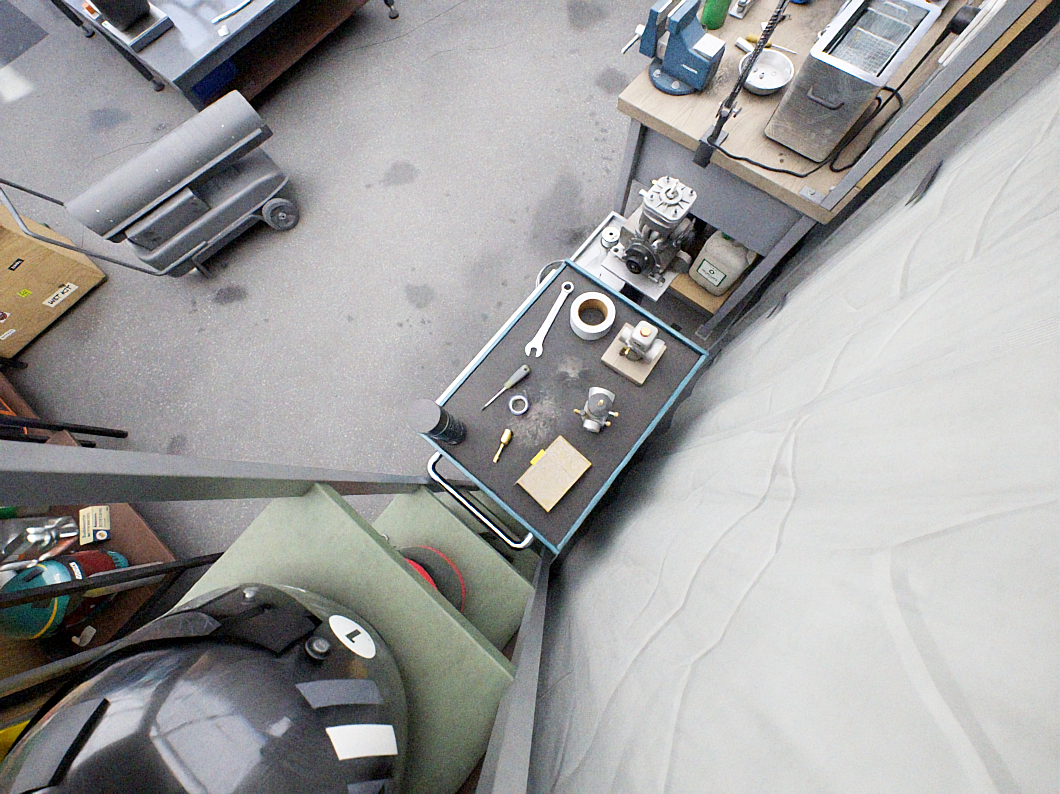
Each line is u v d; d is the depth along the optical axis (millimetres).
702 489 660
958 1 1105
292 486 456
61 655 1351
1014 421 230
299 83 2371
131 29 1842
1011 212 396
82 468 251
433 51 2378
